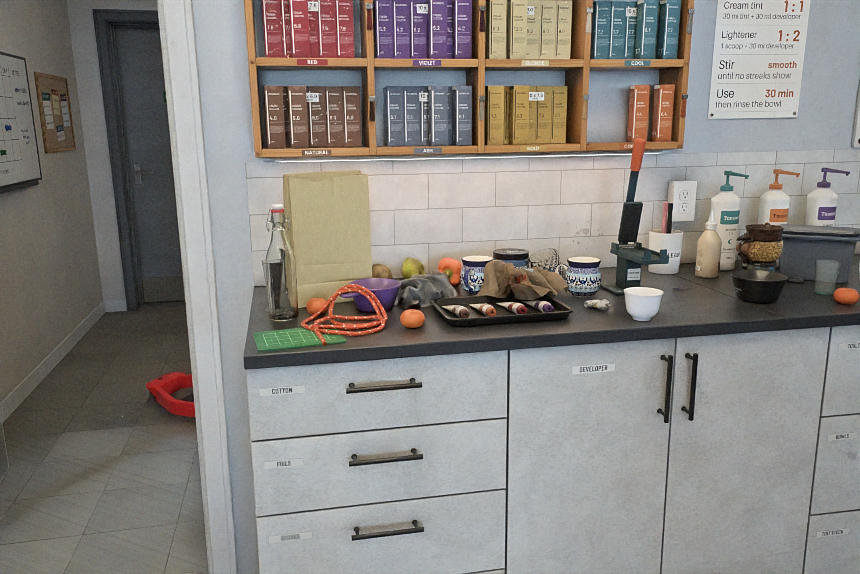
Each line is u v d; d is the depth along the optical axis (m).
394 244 2.058
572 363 1.572
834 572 1.847
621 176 2.149
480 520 1.613
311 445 1.494
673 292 1.883
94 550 2.377
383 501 1.555
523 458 1.600
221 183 1.936
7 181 3.614
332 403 1.483
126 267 5.342
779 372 1.682
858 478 1.796
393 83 1.960
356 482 1.533
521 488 1.616
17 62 3.861
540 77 2.036
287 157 1.847
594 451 1.632
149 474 2.882
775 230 1.863
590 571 1.701
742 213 2.256
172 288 5.607
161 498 2.696
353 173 1.854
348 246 1.790
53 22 4.592
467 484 1.586
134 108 5.274
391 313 1.707
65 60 4.796
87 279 4.994
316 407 1.478
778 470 1.744
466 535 1.614
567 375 1.576
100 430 3.305
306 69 1.888
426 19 1.875
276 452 1.482
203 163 1.897
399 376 1.499
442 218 2.069
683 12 1.965
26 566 2.301
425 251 2.081
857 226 2.347
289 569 1.546
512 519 1.629
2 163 3.565
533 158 2.083
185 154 1.889
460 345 1.492
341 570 1.572
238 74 1.884
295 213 1.720
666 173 2.175
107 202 5.231
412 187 2.032
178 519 2.552
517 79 2.024
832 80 2.224
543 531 1.652
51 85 4.429
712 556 1.762
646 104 1.993
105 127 5.120
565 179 2.117
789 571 1.818
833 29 2.187
